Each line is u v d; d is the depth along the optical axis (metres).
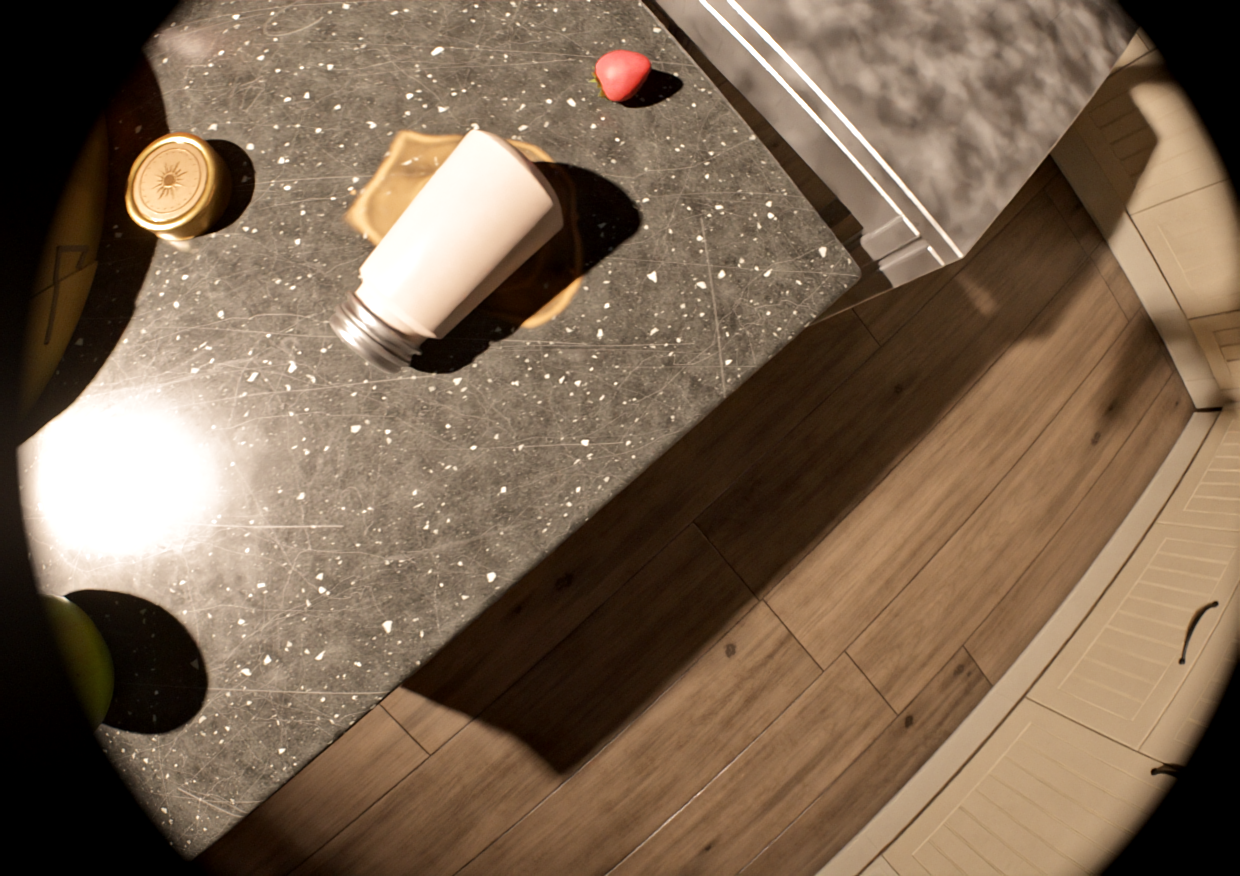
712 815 1.210
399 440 0.260
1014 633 1.373
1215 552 1.070
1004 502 1.374
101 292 0.233
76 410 0.229
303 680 0.247
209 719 0.238
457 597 0.262
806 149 0.336
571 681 1.161
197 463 0.241
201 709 0.237
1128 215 1.367
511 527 0.268
